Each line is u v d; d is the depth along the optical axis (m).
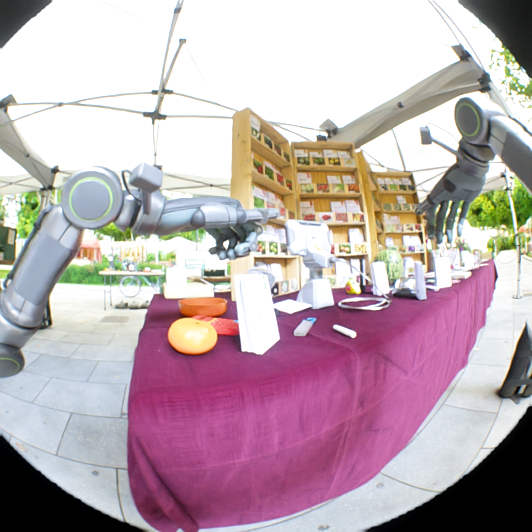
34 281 0.161
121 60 1.062
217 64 1.393
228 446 0.156
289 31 0.914
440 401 0.597
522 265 3.758
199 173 2.712
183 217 0.249
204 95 1.772
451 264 1.037
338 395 0.222
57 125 1.265
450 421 0.405
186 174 2.675
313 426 0.200
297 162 1.046
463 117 0.149
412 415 0.314
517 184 10.320
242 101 1.731
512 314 1.094
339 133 1.715
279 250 0.854
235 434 0.163
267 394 0.187
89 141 1.755
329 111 1.554
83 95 1.155
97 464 0.282
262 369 0.221
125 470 0.318
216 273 2.322
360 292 0.761
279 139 1.033
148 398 0.146
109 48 0.849
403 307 0.437
